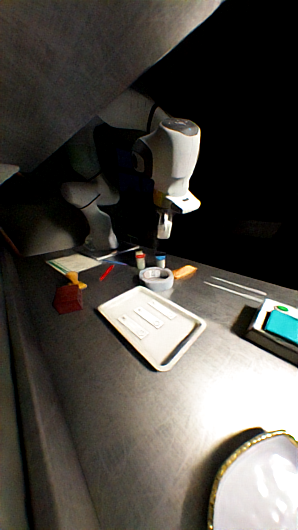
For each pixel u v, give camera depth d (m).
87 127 0.465
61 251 0.749
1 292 0.281
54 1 0.082
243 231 2.413
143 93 0.319
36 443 0.109
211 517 0.103
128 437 0.152
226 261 2.455
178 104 1.801
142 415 0.168
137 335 0.263
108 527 0.110
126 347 0.248
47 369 0.207
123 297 0.360
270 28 1.021
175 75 1.393
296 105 1.820
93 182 0.585
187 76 1.404
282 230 2.485
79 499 0.106
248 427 0.159
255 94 1.639
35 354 0.201
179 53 1.189
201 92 1.607
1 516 0.073
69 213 0.825
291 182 2.154
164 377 0.205
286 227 2.431
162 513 0.115
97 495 0.122
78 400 0.181
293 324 0.233
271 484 0.125
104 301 0.365
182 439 0.151
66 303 0.305
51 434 0.123
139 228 2.349
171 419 0.165
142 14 0.088
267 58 1.232
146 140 0.283
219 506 0.115
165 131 0.231
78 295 0.335
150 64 0.120
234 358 0.230
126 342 0.257
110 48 0.107
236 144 2.377
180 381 0.200
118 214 1.959
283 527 0.108
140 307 0.334
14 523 0.076
